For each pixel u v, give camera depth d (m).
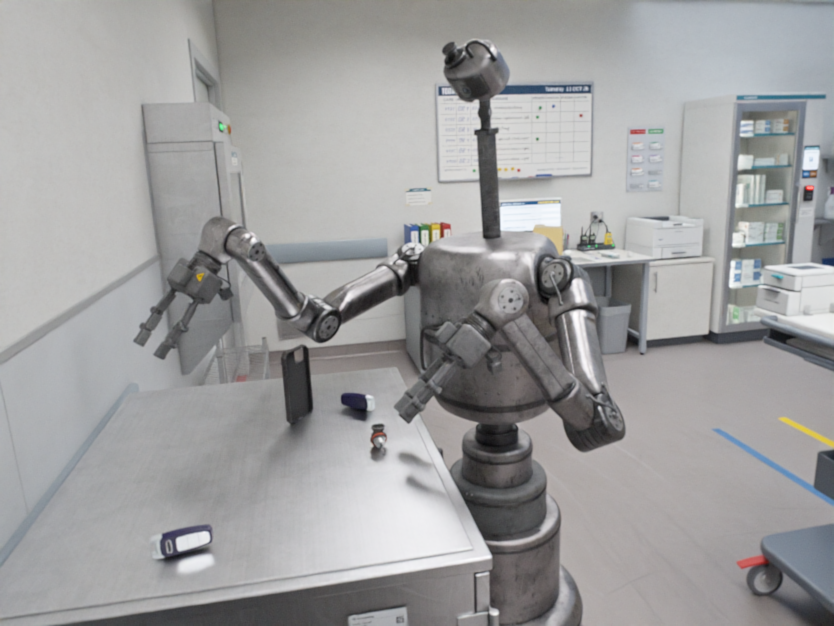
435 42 4.594
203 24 3.711
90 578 0.776
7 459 0.972
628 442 3.283
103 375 1.458
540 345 1.197
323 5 4.392
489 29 4.647
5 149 1.051
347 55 4.496
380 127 4.651
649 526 2.526
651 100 5.012
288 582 0.763
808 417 3.488
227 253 1.285
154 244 2.071
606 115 4.966
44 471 1.100
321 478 1.011
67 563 0.808
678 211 5.271
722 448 3.168
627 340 5.110
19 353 1.043
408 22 4.527
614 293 5.251
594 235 4.978
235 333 4.534
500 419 1.614
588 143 4.973
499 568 1.704
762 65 5.131
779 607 2.035
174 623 0.738
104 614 0.717
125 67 1.869
